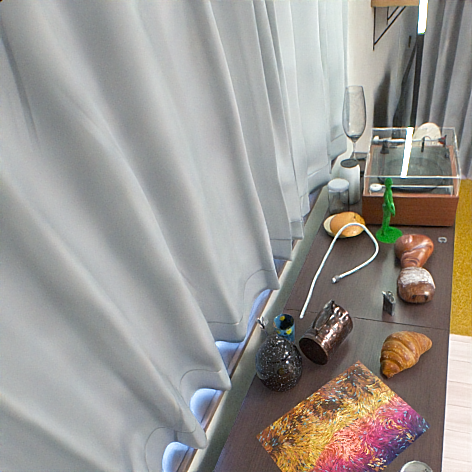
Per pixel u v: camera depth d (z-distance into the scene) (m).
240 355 0.771
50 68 0.305
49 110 0.331
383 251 0.973
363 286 0.894
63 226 0.395
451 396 1.775
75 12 0.372
